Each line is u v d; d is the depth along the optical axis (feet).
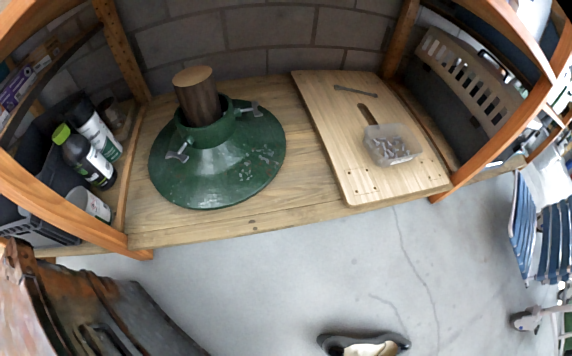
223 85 1.895
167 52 1.525
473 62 1.013
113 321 0.740
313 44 1.768
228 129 1.249
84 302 0.652
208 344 1.234
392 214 1.704
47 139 1.392
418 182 1.359
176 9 1.164
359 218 1.689
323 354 1.210
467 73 1.128
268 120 1.571
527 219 1.224
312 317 1.344
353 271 1.493
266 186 1.382
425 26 1.450
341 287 1.440
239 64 1.866
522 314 0.846
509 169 1.561
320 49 1.827
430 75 1.575
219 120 1.144
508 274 1.318
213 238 1.227
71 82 1.305
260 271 1.498
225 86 1.886
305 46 1.783
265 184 1.346
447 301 1.313
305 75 1.907
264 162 1.387
